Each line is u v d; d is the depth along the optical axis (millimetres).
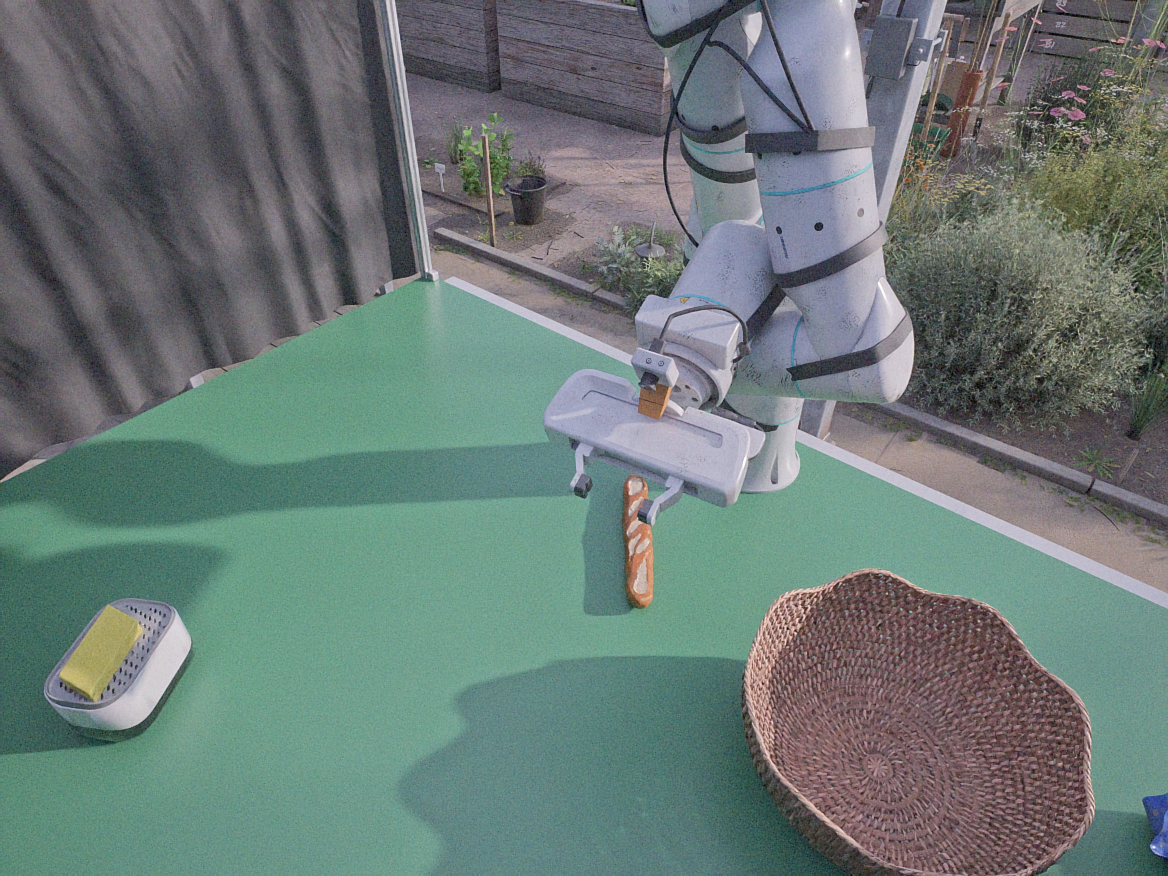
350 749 841
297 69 1272
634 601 974
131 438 1242
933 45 1543
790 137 651
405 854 759
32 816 783
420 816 787
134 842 765
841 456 1228
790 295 748
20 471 2521
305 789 807
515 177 3967
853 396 770
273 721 866
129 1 1042
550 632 961
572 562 1049
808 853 763
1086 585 1026
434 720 869
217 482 1164
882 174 1685
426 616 978
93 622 871
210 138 1212
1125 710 886
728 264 762
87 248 1136
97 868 746
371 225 1545
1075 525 2374
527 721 869
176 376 1324
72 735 851
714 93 737
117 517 1107
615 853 761
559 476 1181
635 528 1065
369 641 949
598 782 816
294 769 824
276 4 1206
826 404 2105
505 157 4440
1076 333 2753
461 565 1043
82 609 982
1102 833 780
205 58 1150
